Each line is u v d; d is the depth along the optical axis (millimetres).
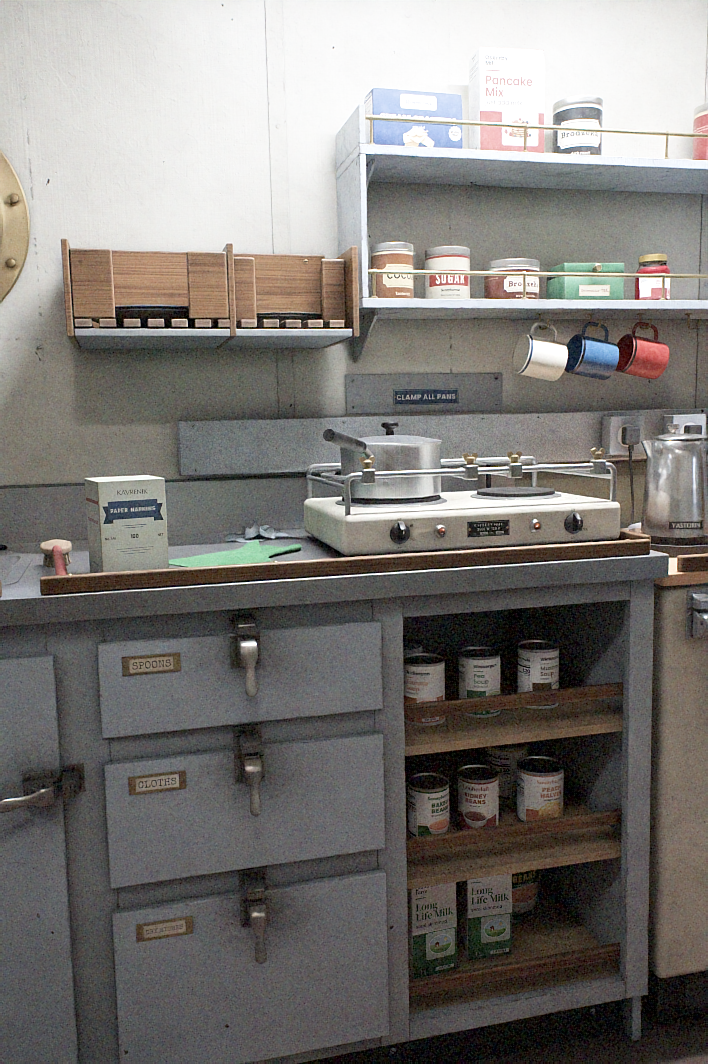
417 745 1463
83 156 1734
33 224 1726
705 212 2067
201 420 1847
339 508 1536
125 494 1330
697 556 1527
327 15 1814
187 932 1362
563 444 1986
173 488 1844
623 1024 1659
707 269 2085
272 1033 1418
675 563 1612
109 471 1814
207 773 1343
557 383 2031
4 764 1269
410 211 1902
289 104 1816
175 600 1277
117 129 1743
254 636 1332
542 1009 1556
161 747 1339
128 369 1800
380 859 1447
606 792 1670
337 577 1332
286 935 1404
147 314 1566
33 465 1777
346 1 1820
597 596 1488
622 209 2019
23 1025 1320
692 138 2040
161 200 1778
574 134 1835
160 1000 1366
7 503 1769
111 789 1310
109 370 1791
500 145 1808
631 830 1557
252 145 1808
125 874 1330
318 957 1422
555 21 1931
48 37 1695
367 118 1676
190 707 1324
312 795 1388
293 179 1835
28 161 1711
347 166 1764
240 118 1796
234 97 1789
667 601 1528
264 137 1812
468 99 1904
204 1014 1386
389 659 1411
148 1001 1362
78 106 1722
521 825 1528
